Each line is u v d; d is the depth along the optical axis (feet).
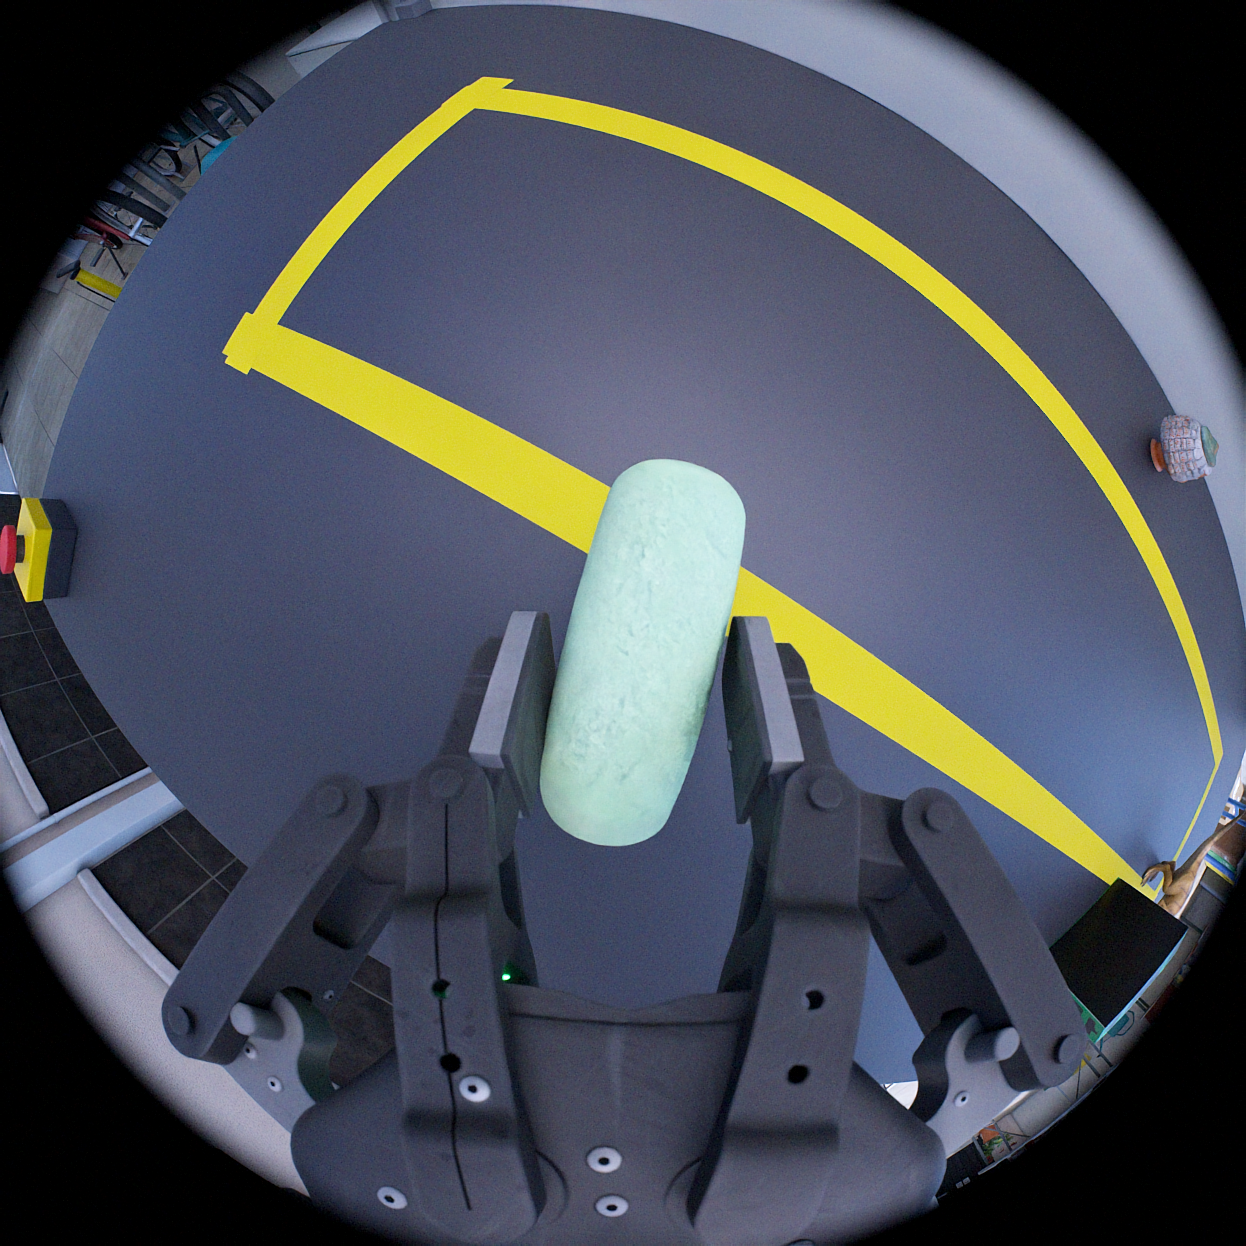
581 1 0.477
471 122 0.585
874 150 0.591
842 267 0.635
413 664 0.701
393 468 0.670
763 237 0.630
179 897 2.003
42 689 1.993
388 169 0.595
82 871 1.312
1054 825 0.755
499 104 0.578
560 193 0.618
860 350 0.653
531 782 0.276
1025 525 0.683
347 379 0.651
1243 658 0.738
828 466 0.674
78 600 0.681
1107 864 0.788
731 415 0.666
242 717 0.710
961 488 0.677
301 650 0.698
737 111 0.586
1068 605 0.699
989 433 0.665
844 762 0.723
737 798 0.275
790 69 0.554
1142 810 0.774
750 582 0.691
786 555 0.688
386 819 0.209
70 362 2.667
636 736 0.282
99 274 2.486
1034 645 0.707
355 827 0.187
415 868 0.175
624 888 0.743
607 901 0.746
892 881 0.194
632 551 0.287
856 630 0.700
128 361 0.618
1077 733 0.731
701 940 0.759
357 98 0.548
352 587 0.688
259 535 0.677
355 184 0.597
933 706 0.714
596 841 0.295
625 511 0.296
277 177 0.577
